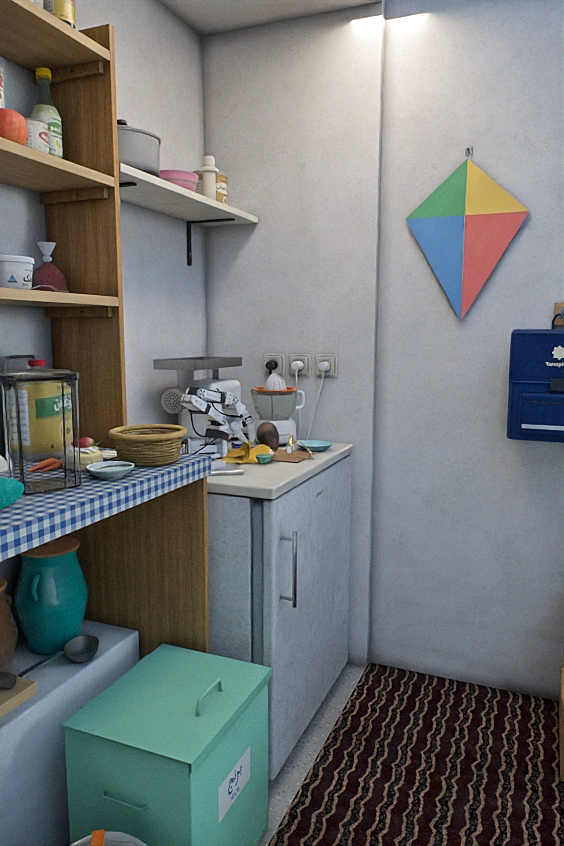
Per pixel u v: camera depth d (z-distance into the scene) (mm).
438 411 2134
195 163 2243
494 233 1973
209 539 1635
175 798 1201
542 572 2075
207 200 1908
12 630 1362
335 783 1721
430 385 2132
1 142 1196
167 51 2046
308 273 2202
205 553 1554
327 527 1955
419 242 2063
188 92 2174
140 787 1231
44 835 1374
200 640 1591
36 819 1348
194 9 2044
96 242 1549
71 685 1426
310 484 1787
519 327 2001
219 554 1629
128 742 1229
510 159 1946
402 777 1745
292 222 2199
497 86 1933
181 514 1561
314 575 1867
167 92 2060
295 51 2115
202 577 1563
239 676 1466
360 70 2043
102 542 1669
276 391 2062
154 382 2090
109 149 1500
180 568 1584
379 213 2110
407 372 2156
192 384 2004
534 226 1946
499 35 1912
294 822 1583
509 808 1633
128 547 1638
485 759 1820
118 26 1817
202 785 1227
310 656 1878
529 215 1947
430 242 2050
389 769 1777
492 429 2074
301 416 2284
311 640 1877
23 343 1560
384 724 1981
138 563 1633
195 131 2231
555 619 2079
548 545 2056
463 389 2093
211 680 1449
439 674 2258
